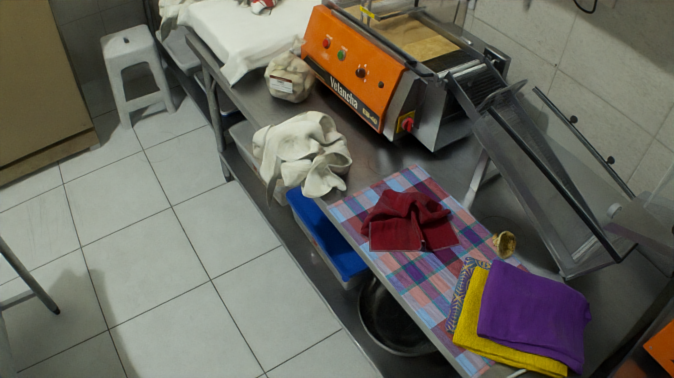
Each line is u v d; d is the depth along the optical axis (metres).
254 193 1.819
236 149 1.988
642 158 1.045
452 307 0.870
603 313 0.879
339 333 1.641
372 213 1.013
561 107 1.213
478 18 1.335
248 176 1.881
